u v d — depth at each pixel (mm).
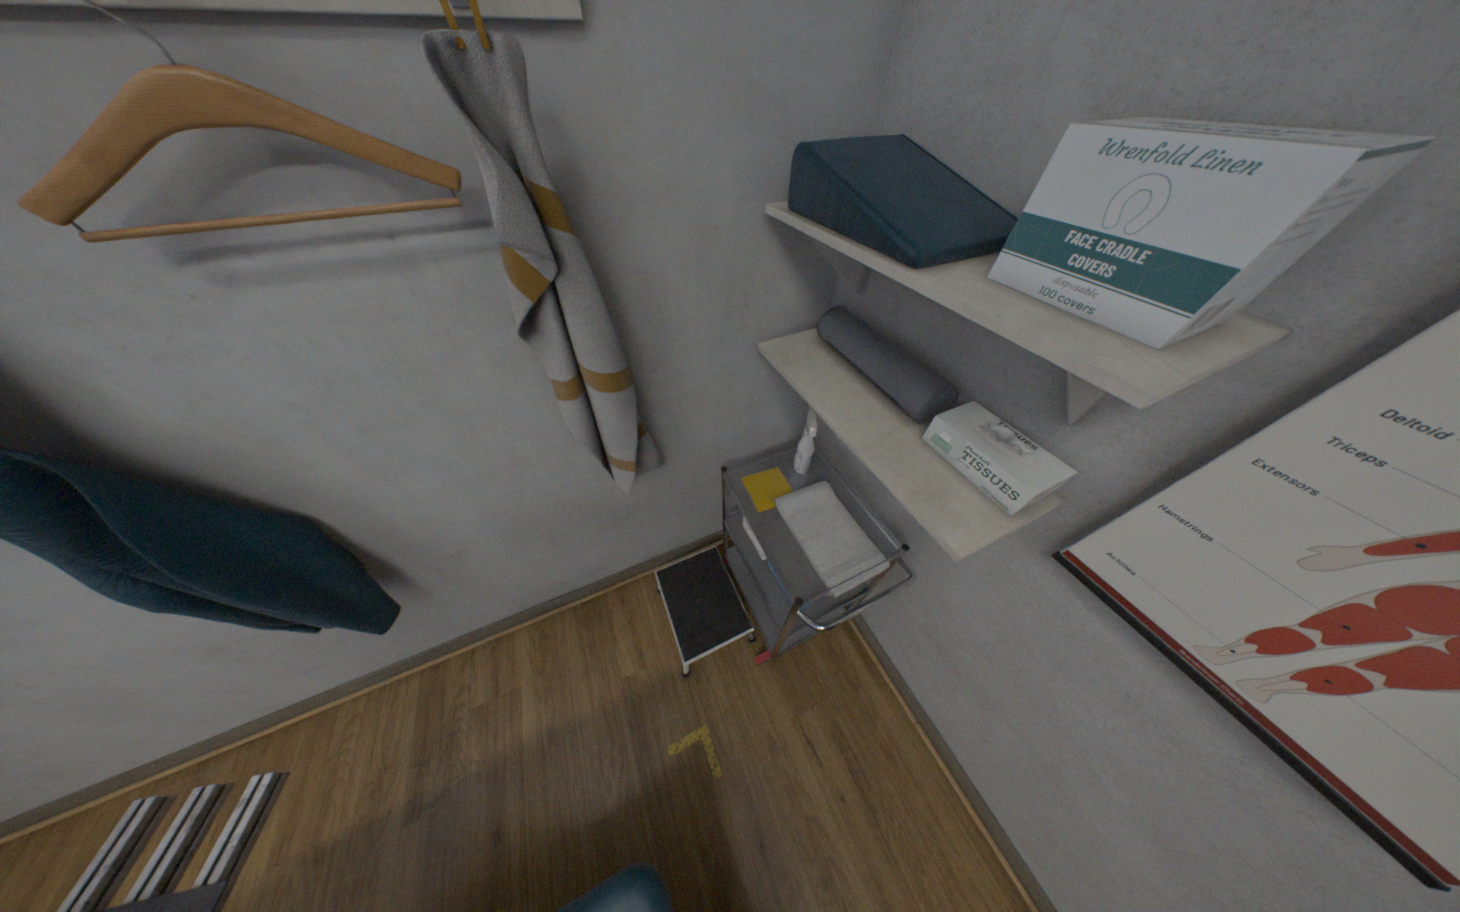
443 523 1011
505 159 482
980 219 539
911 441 735
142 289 498
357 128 479
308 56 428
